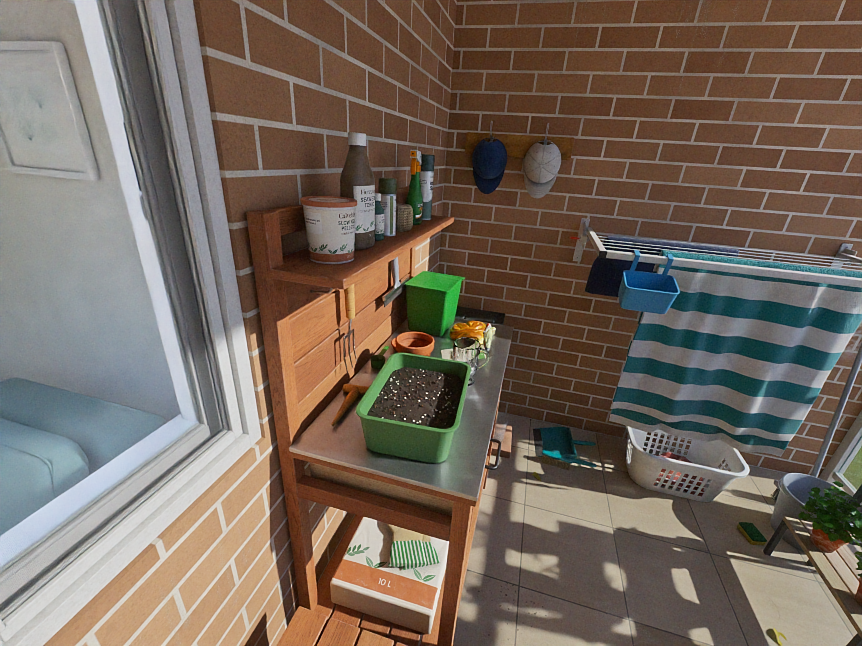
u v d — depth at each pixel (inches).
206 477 28.58
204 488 28.56
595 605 56.66
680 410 66.26
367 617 45.65
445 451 33.05
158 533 25.21
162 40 20.73
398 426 32.16
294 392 33.87
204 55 22.57
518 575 60.06
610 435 92.69
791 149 63.55
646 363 65.99
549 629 53.37
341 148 38.63
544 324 86.48
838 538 53.69
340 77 36.37
